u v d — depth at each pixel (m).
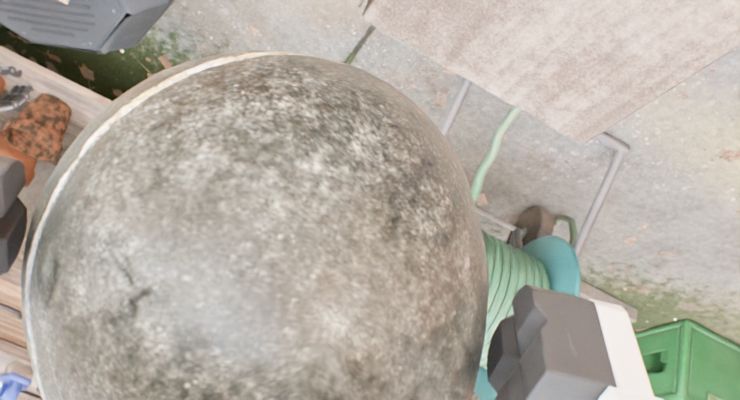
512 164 1.804
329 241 0.081
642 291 2.145
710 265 1.919
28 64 1.645
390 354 0.083
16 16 1.449
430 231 0.089
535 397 0.091
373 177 0.086
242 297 0.077
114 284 0.080
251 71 0.094
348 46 1.613
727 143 1.507
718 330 2.212
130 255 0.080
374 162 0.088
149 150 0.085
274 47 1.696
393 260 0.084
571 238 1.752
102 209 0.083
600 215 1.877
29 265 0.091
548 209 1.928
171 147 0.085
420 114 0.103
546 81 0.362
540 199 1.899
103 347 0.081
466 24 0.345
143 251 0.079
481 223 2.099
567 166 1.742
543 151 1.721
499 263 1.462
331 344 0.079
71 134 1.865
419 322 0.086
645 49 0.324
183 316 0.078
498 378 0.105
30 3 1.395
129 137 0.088
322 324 0.079
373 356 0.082
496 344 0.107
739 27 0.299
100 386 0.082
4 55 1.631
